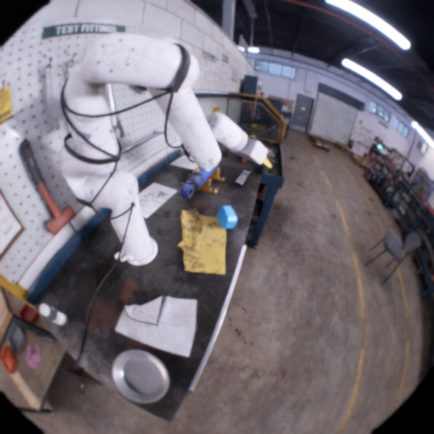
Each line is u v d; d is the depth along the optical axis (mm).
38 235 362
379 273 1338
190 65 184
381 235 1860
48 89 202
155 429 410
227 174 984
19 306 799
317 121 6448
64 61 199
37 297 337
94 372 237
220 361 907
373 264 1456
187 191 690
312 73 4834
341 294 1238
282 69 5432
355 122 5358
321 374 700
